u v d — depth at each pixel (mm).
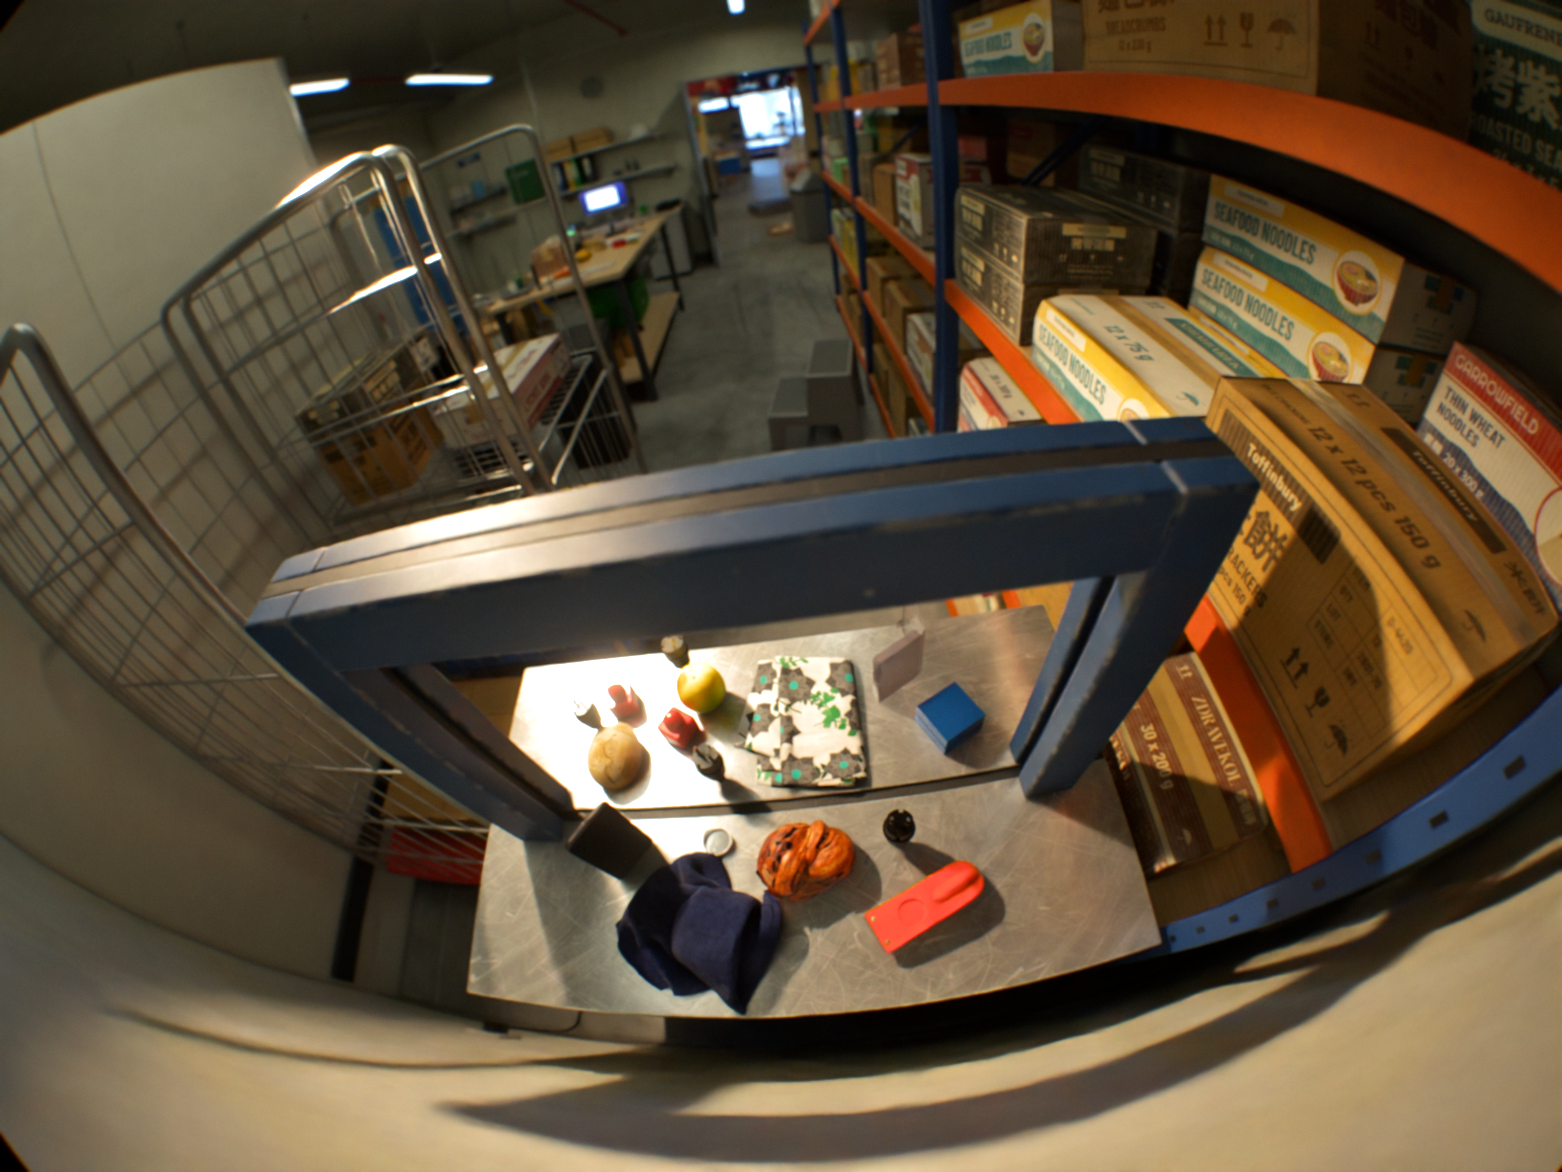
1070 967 518
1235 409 401
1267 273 530
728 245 6044
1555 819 145
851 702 805
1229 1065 200
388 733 459
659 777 778
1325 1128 73
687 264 5147
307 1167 82
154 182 479
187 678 758
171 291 650
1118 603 397
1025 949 547
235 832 794
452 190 4481
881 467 337
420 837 1305
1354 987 204
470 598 320
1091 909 562
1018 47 525
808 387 2390
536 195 4728
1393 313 346
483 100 3876
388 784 1349
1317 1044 154
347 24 1563
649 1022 1104
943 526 301
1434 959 144
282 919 839
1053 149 1038
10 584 291
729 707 848
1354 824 292
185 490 785
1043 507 296
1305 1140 74
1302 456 326
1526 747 114
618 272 2602
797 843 637
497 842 722
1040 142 1081
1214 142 730
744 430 2854
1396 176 138
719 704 821
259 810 888
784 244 5693
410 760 507
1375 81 136
